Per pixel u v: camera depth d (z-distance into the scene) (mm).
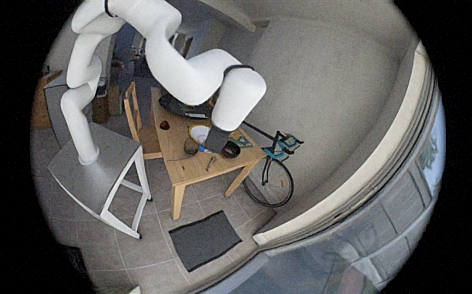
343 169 677
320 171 997
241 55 2069
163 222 744
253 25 1651
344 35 599
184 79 135
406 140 174
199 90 150
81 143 188
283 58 1216
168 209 861
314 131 1046
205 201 1115
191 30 4183
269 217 1253
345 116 799
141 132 855
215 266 613
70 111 110
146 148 770
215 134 276
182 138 652
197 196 1119
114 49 1939
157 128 610
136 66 2517
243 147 863
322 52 852
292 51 1110
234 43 2211
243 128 1796
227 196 1258
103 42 555
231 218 1075
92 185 202
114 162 330
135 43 3956
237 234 943
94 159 261
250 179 1677
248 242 907
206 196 1168
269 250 702
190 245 690
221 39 2604
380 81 463
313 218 588
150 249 501
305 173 1119
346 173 553
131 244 437
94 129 343
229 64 185
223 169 612
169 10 101
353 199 398
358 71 620
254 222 1130
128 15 76
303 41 977
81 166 199
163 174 1115
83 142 197
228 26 2367
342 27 558
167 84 147
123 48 2404
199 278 476
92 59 125
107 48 667
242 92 177
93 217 349
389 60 306
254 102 201
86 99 175
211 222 951
